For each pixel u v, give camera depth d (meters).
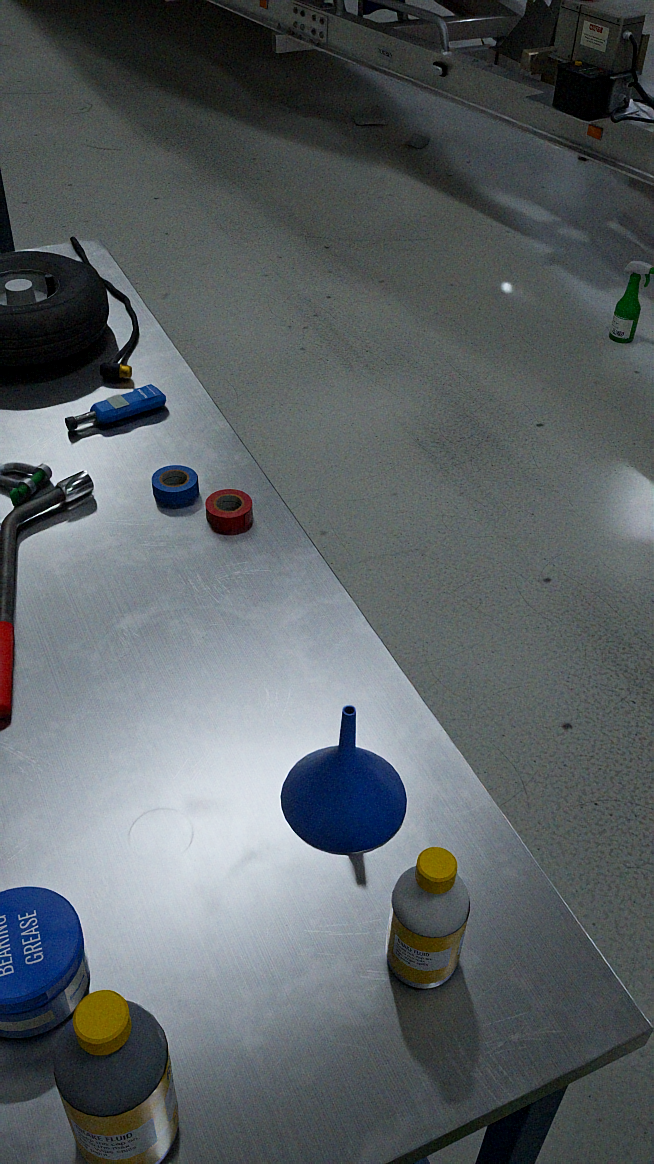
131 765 1.005
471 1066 0.799
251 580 1.209
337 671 1.105
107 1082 0.650
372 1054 0.804
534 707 2.274
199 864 0.925
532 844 2.011
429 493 2.844
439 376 3.307
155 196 4.325
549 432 3.084
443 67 4.019
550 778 2.131
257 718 1.054
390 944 0.833
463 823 0.965
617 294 3.769
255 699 1.072
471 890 0.913
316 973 0.852
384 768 0.972
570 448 3.025
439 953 0.805
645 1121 1.635
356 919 0.889
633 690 2.319
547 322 3.596
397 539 2.692
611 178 4.614
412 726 1.051
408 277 3.826
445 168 4.650
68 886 0.905
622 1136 1.617
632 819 2.061
